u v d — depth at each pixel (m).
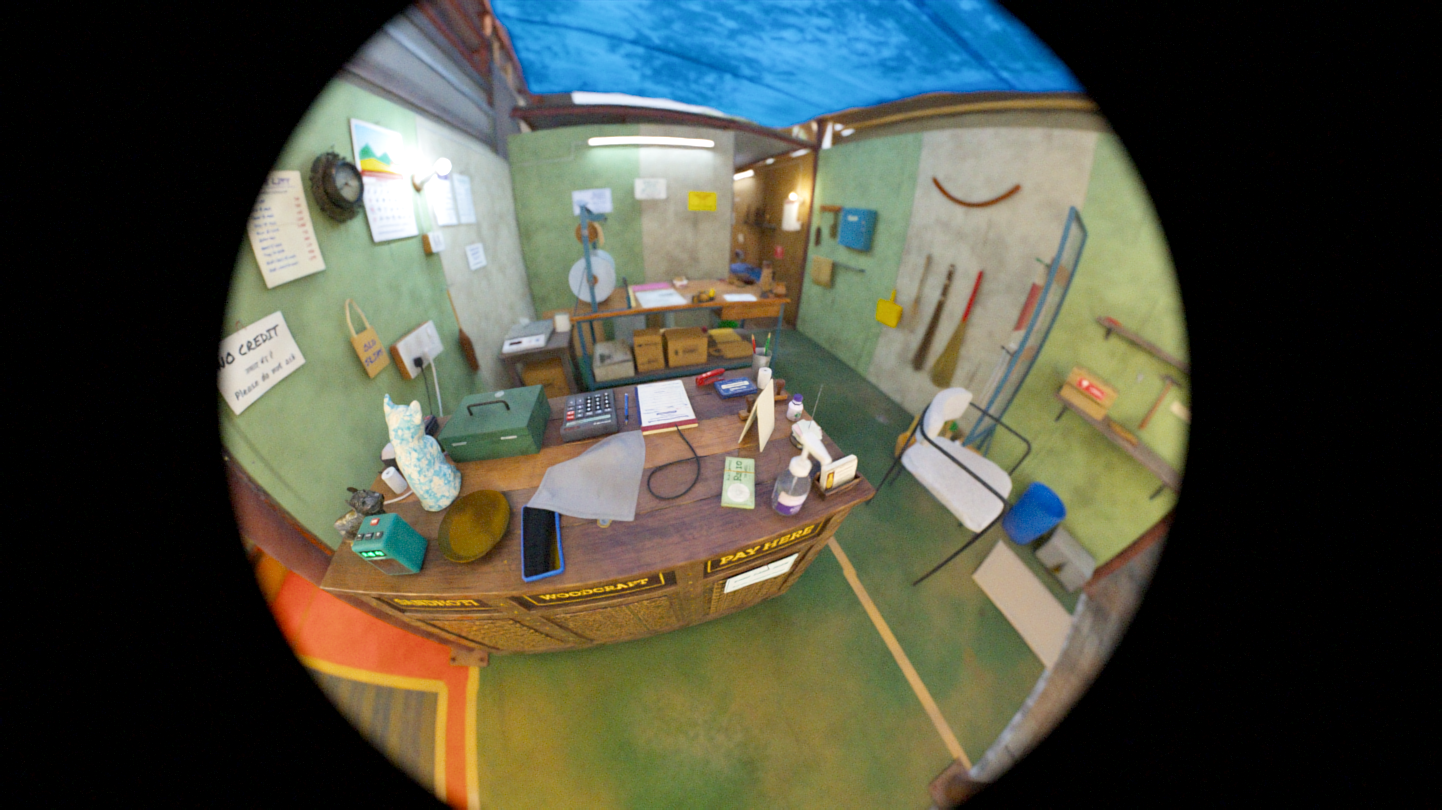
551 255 2.329
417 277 0.824
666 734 0.573
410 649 0.592
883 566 1.087
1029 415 1.129
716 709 0.654
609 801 0.354
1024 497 1.022
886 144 1.631
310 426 0.338
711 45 1.157
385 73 0.343
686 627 0.919
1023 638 0.599
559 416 0.718
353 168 0.352
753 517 0.487
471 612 0.415
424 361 0.829
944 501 0.874
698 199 2.446
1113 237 0.485
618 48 1.299
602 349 2.070
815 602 0.987
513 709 0.552
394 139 0.509
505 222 1.781
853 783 0.375
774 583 0.806
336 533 0.349
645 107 1.864
